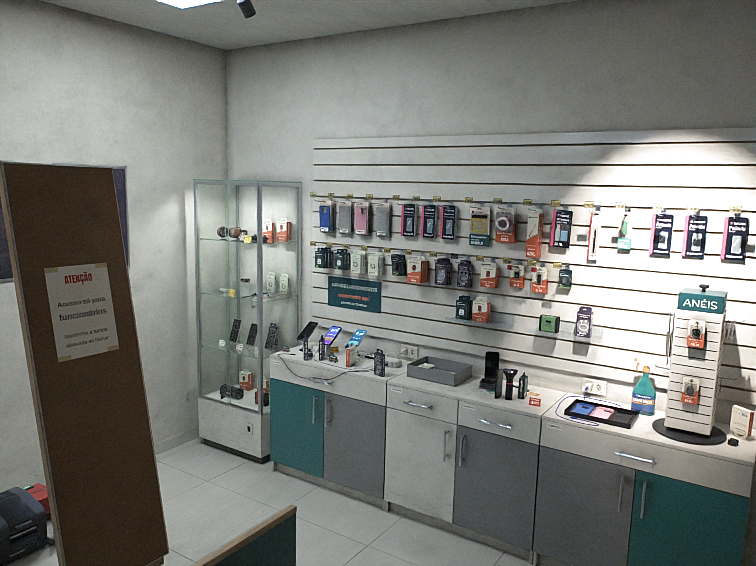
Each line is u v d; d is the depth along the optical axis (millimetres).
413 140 3567
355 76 3754
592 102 3023
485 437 3087
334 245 3970
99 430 1435
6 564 1519
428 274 3617
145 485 1525
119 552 1456
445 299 3574
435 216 3523
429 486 3305
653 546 2700
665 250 2887
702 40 2738
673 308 2915
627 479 2728
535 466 2959
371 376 3447
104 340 1460
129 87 3722
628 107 2936
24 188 1331
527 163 3217
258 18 3474
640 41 2875
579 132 3055
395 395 3357
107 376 1461
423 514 3406
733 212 2584
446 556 3101
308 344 4111
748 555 2879
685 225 2834
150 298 4007
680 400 2671
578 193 3093
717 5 2692
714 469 2530
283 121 4104
